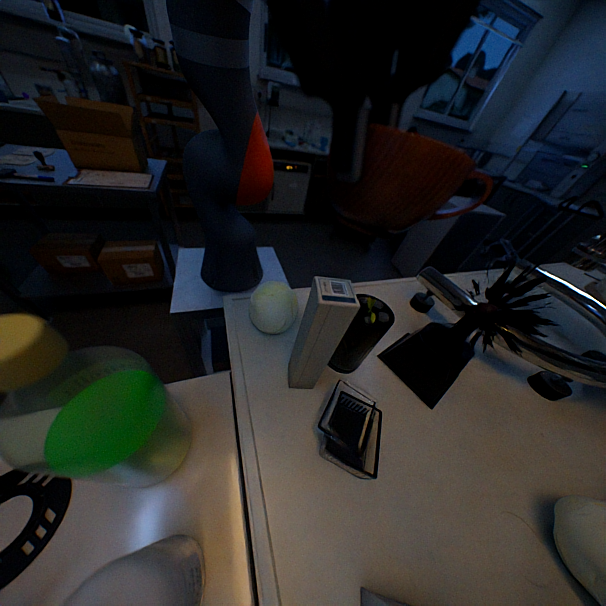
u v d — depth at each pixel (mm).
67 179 894
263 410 324
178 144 2469
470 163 130
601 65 2752
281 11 88
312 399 348
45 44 1820
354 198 153
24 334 99
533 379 440
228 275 694
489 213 1777
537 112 3321
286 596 205
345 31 98
